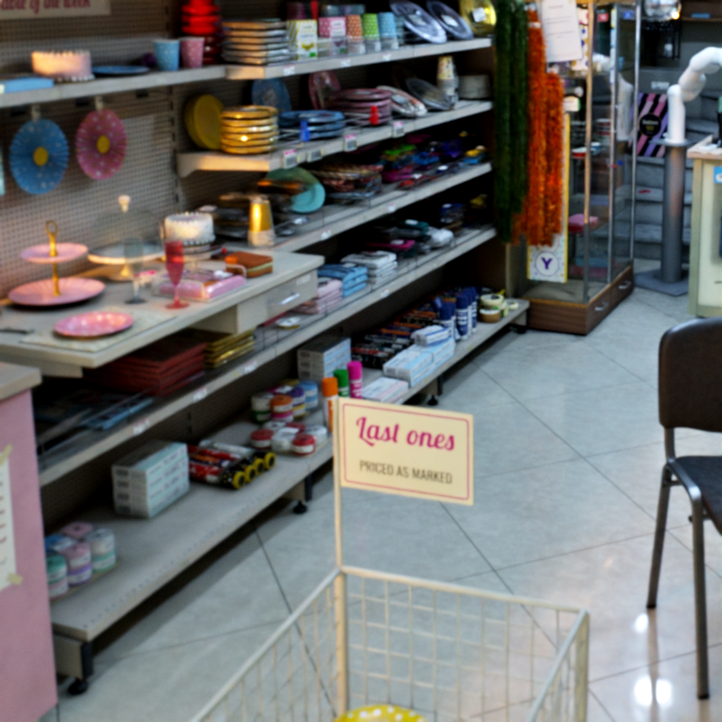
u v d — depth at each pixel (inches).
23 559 95.93
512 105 203.52
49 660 99.83
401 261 174.90
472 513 145.75
